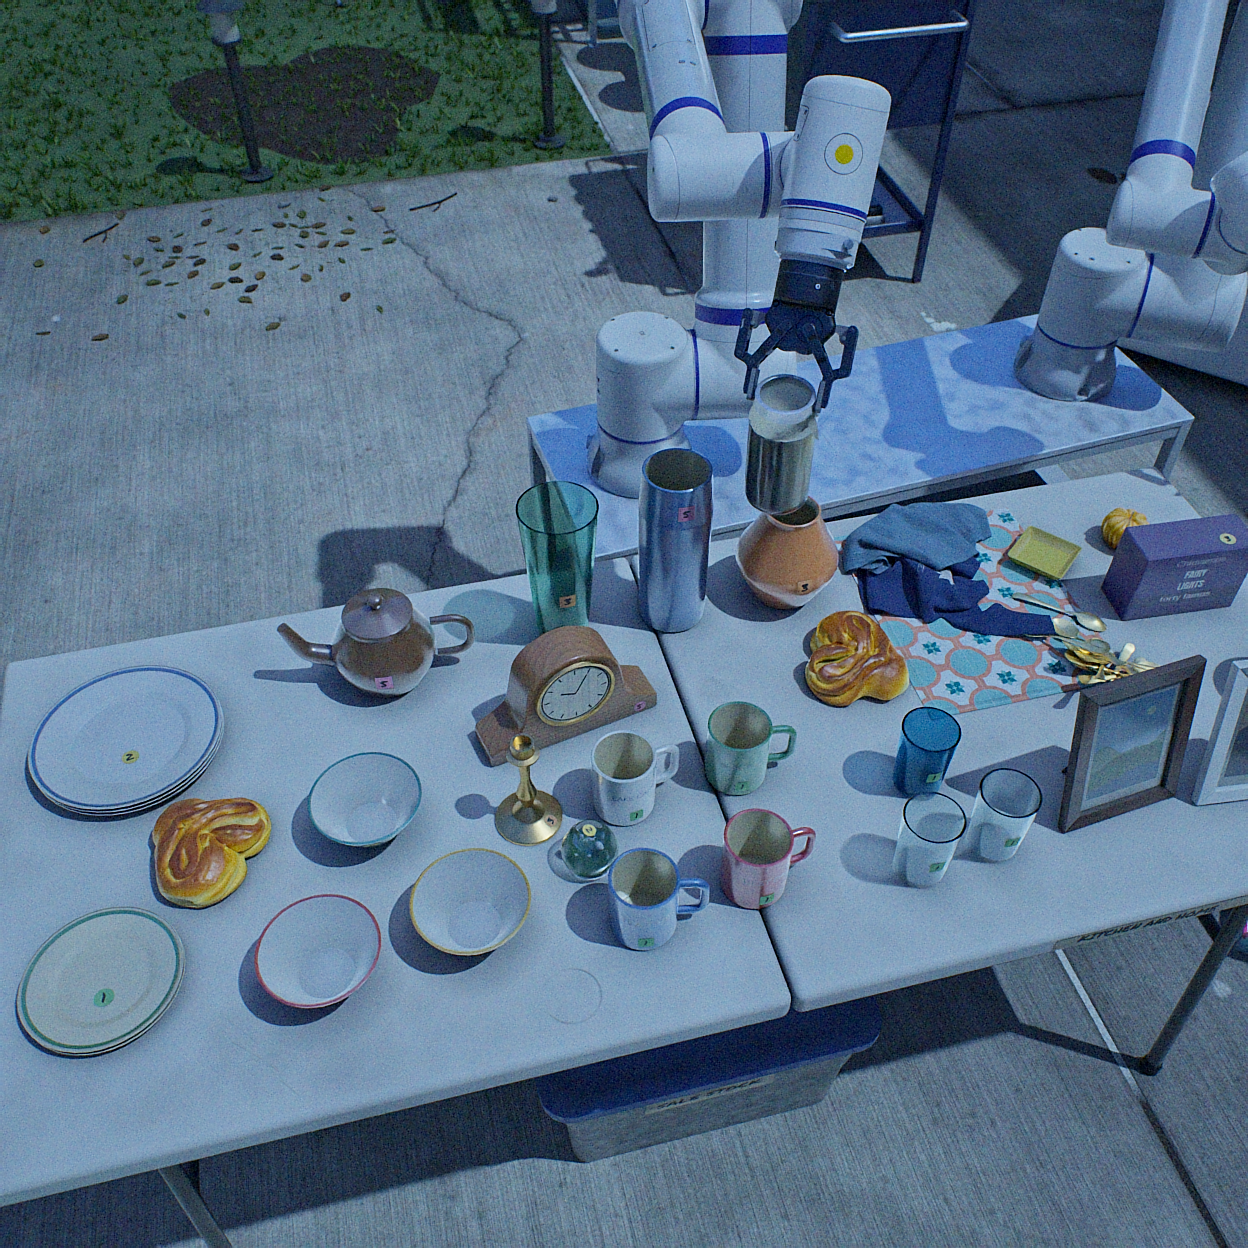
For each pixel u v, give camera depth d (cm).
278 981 130.7
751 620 173.7
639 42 167.7
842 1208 188.6
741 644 170.4
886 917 140.5
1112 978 215.4
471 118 461.4
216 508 303.8
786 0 182.3
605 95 475.4
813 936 138.8
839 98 132.0
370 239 397.2
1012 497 192.5
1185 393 337.9
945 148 347.2
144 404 334.2
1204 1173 192.2
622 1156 194.0
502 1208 188.6
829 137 132.9
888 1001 212.4
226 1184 191.0
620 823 148.5
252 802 148.3
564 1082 173.7
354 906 134.9
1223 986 214.4
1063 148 443.4
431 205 412.8
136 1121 124.1
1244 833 148.5
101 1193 190.1
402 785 148.7
